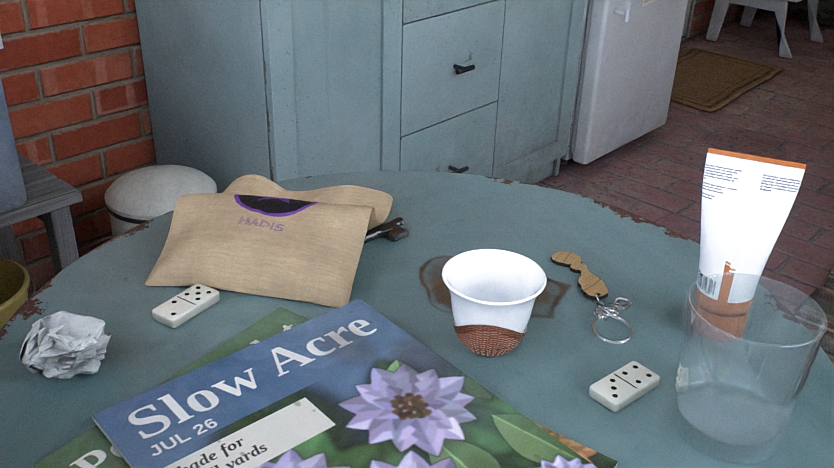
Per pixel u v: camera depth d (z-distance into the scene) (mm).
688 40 3862
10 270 1647
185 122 1874
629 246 756
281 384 562
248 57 1636
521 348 621
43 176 1550
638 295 687
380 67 1831
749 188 594
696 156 2728
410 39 1858
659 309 670
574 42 2348
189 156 1912
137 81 1923
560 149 2494
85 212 1941
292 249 671
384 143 1914
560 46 2318
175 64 1822
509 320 580
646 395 579
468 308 579
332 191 807
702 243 619
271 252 668
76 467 500
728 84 3324
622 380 579
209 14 1675
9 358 594
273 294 663
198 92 1798
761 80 3359
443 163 2101
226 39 1665
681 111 3077
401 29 1827
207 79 1758
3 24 1671
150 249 727
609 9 2329
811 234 2298
